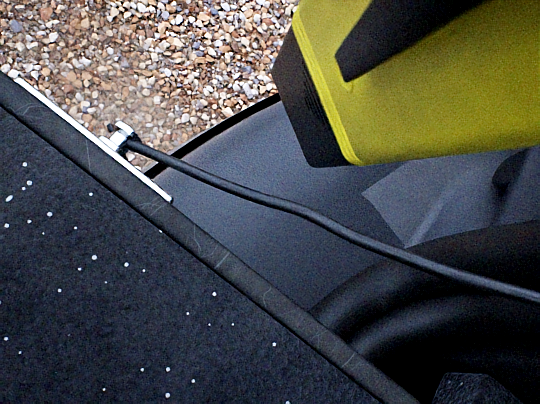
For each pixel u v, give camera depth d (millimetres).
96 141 194
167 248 192
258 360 194
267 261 300
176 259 192
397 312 244
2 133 181
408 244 338
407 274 238
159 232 192
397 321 240
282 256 304
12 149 181
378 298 246
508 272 201
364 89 71
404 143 65
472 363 235
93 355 174
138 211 192
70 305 175
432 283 231
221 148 324
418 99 56
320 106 97
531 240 192
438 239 236
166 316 185
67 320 173
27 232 176
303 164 328
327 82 86
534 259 190
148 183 197
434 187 354
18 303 169
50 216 180
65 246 179
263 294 200
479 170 363
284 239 307
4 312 167
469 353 236
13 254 172
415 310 238
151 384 178
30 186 180
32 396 164
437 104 52
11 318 168
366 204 335
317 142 113
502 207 299
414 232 342
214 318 191
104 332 177
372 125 73
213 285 194
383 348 241
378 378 209
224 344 190
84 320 175
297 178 323
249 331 195
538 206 279
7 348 165
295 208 177
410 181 350
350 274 318
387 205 340
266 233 305
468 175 360
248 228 302
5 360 164
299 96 112
